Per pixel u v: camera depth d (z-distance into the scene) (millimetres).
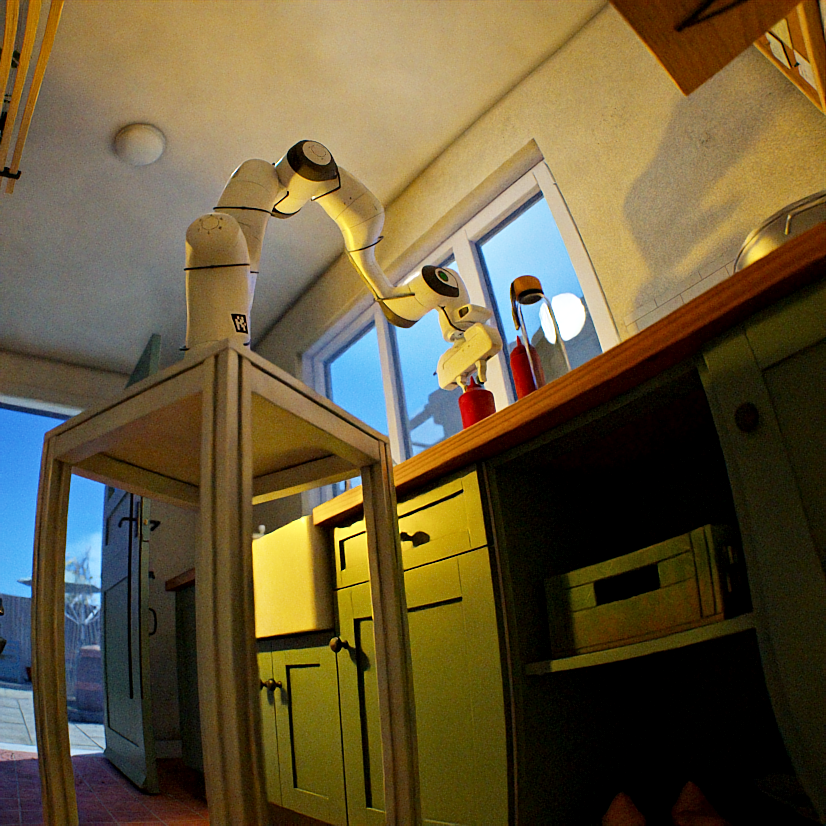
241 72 1641
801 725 403
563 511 977
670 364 645
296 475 972
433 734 875
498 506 883
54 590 733
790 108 888
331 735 1109
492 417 852
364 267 1290
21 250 2315
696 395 739
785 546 451
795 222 664
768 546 470
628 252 1278
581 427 774
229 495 560
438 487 985
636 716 903
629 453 961
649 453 973
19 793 1463
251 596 544
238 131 1894
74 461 808
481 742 773
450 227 2044
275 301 2915
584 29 1406
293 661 1295
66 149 1833
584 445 900
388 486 890
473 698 814
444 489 971
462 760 803
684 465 1010
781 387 488
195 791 1889
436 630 931
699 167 1071
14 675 8699
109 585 2647
